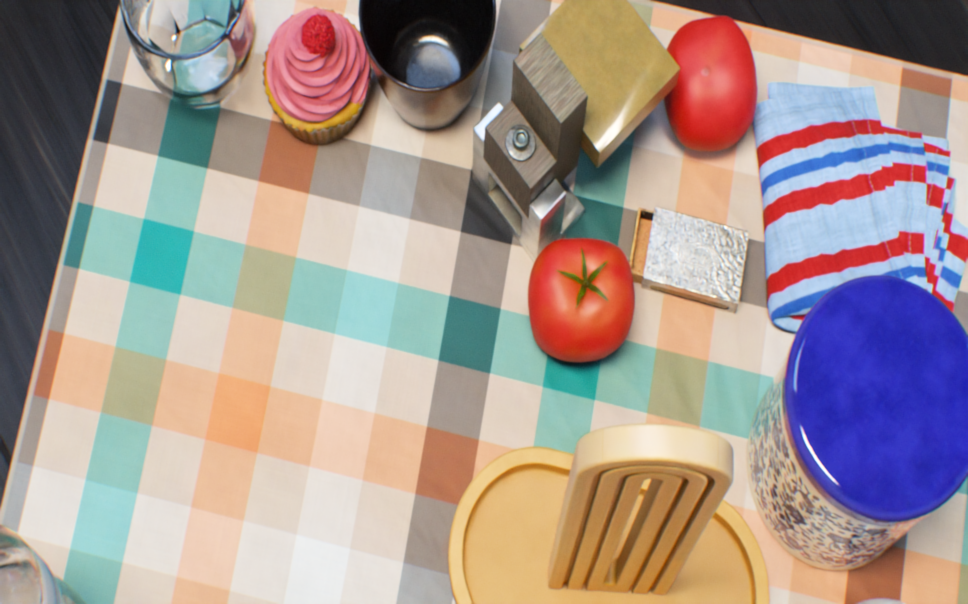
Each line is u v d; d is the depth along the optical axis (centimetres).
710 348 95.9
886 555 93.1
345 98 95.2
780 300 94.7
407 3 97.8
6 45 183.3
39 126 181.0
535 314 92.0
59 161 180.0
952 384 81.6
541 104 86.3
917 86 100.1
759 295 96.7
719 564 92.2
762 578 90.7
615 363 95.7
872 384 81.5
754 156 98.9
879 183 96.3
